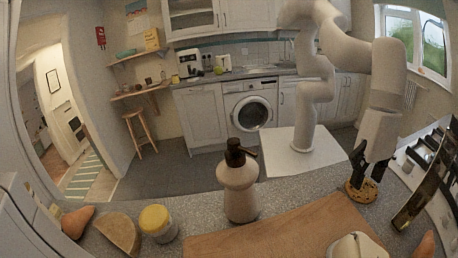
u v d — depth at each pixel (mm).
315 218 248
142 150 2149
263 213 297
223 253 216
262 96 1669
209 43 1783
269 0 1354
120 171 1626
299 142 694
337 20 291
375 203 259
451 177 168
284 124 1890
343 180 334
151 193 1459
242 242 230
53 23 750
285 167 634
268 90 1644
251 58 1963
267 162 672
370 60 237
